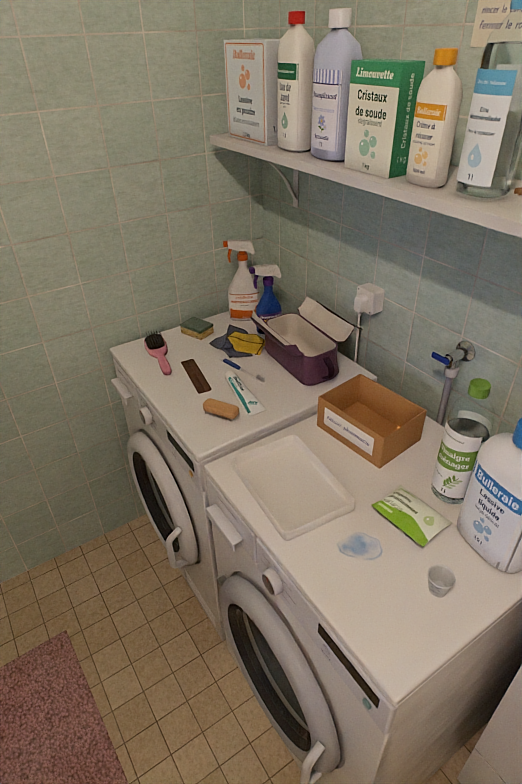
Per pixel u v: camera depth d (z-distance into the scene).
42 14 1.148
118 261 1.527
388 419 1.254
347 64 0.995
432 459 1.145
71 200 1.372
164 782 1.369
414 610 0.854
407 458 1.150
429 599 0.869
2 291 1.387
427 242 1.185
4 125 1.209
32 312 1.459
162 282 1.643
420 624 0.834
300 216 1.557
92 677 1.596
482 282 1.098
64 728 1.474
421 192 0.898
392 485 1.084
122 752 1.428
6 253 1.346
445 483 1.010
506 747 1.057
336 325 1.425
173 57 1.340
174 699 1.537
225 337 1.583
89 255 1.470
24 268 1.390
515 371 1.104
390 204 1.241
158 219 1.533
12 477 1.686
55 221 1.375
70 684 1.573
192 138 1.471
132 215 1.483
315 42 1.267
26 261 1.384
